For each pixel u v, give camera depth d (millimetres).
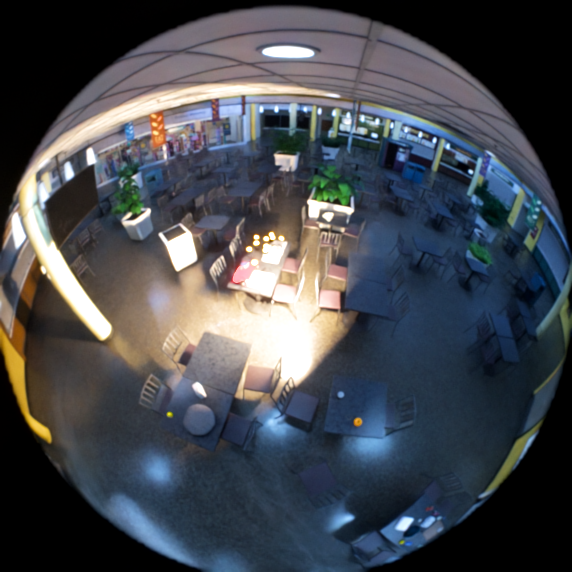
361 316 4190
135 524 1187
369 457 2483
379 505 1905
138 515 1404
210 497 2009
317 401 2703
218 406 2346
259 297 4244
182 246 4599
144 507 1589
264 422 2880
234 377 2615
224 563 1038
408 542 852
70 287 2442
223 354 2820
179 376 3258
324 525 1763
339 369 3490
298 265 4461
